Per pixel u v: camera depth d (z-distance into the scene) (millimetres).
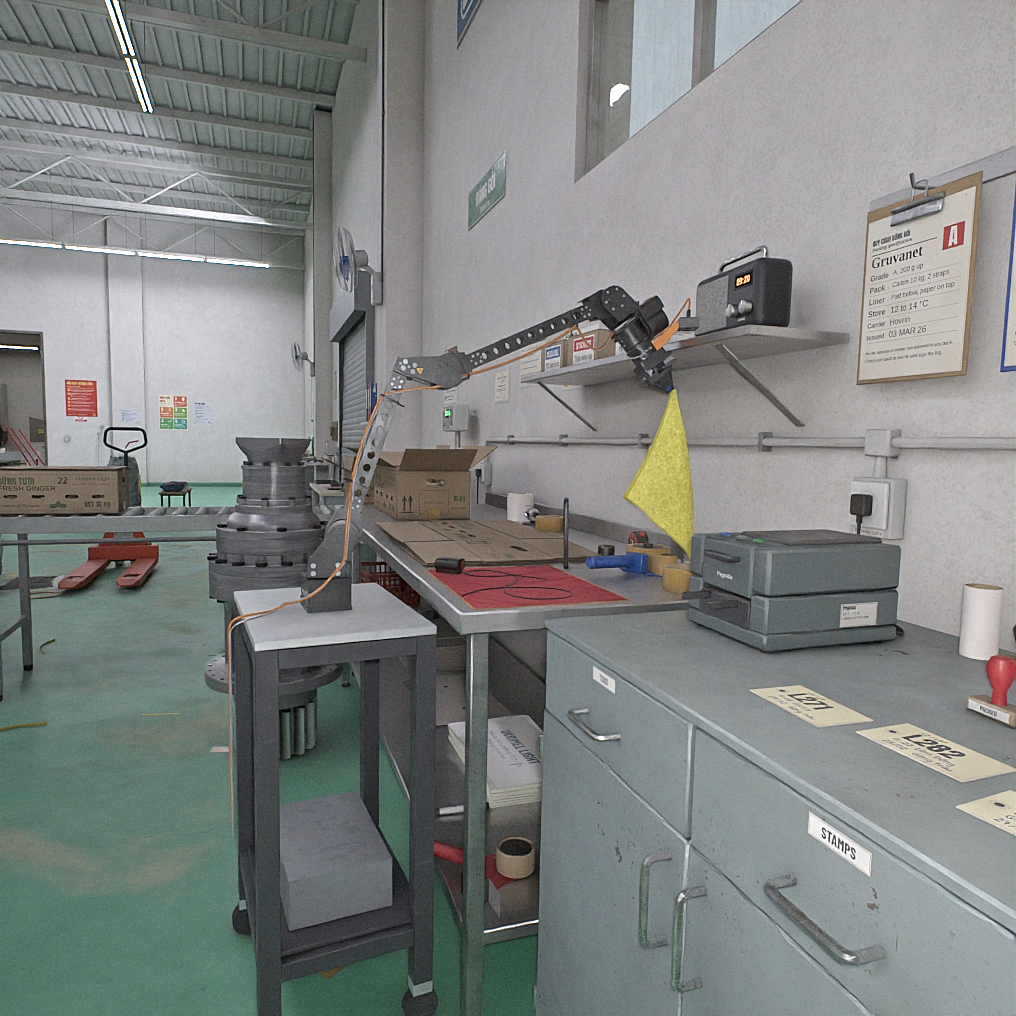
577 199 2619
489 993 1515
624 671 974
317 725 2917
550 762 1231
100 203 12271
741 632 1092
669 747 870
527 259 3106
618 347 1964
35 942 1640
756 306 1453
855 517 1360
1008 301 1087
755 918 724
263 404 17236
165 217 15609
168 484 9311
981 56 1162
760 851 714
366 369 7113
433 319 4759
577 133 2631
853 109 1411
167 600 5085
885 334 1299
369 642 1309
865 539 1137
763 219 1664
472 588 1486
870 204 1367
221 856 1991
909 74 1290
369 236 7365
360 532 1477
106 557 6231
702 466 1903
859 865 595
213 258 14545
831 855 625
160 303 16325
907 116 1295
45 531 3090
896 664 1020
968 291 1148
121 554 6266
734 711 825
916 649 1099
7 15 8513
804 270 1542
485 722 1338
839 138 1445
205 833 2105
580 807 1117
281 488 2535
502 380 3429
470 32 3879
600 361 1928
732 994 761
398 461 3256
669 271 2044
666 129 2050
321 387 11085
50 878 1877
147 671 3543
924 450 1269
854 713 822
